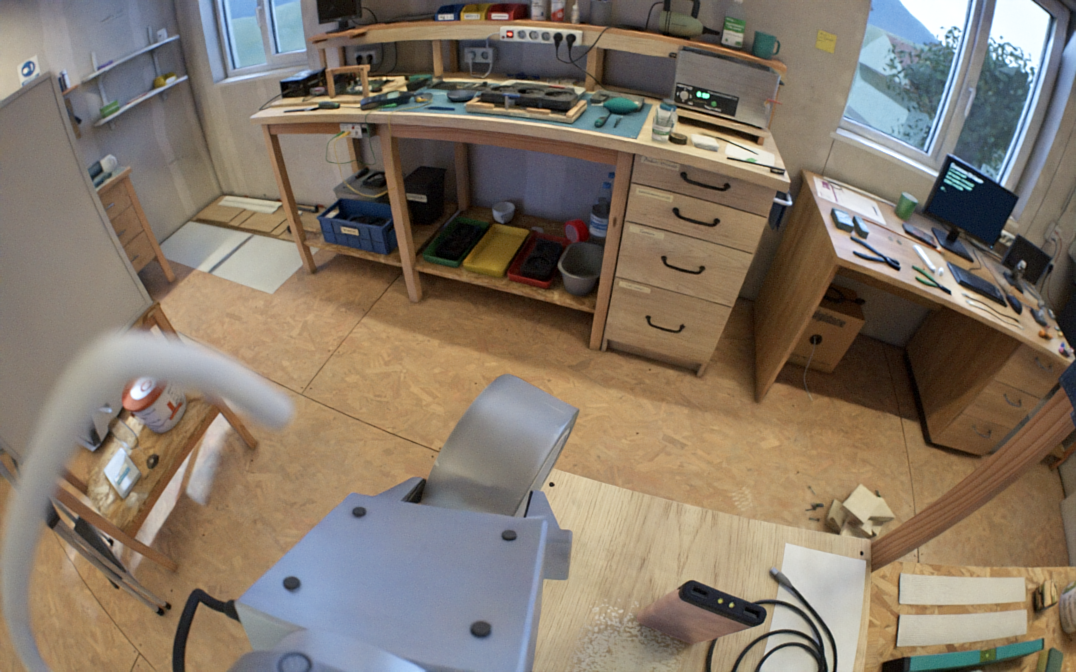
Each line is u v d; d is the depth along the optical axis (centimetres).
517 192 207.5
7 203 38.0
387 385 162.3
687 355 161.6
